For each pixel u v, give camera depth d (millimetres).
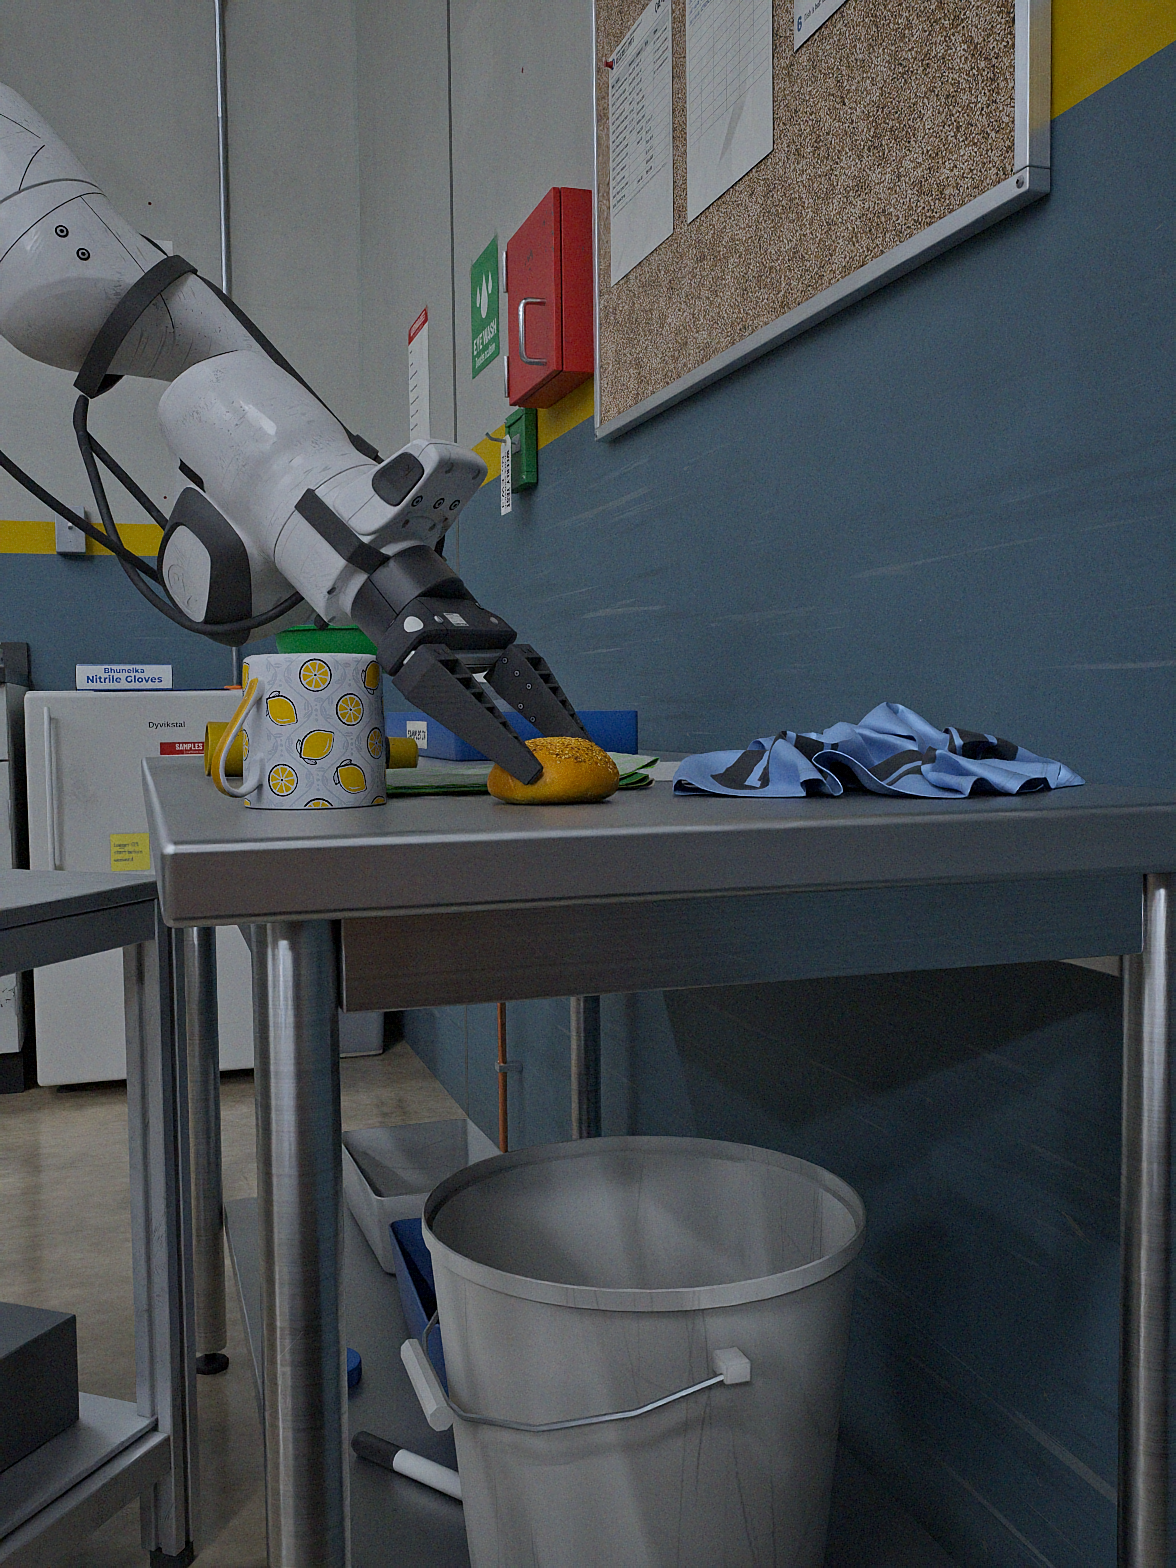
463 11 2586
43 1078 2925
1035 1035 1023
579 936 700
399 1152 1767
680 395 1596
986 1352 1095
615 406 1799
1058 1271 1005
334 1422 672
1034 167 969
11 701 3022
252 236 3669
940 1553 1017
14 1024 2959
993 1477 1090
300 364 3722
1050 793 844
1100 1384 964
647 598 1760
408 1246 1440
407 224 3140
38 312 905
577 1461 821
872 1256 1262
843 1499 1088
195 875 607
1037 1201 1026
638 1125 1849
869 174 1177
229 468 836
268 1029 655
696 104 1517
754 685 1466
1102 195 927
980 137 1025
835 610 1293
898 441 1179
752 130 1386
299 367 3721
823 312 1265
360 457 843
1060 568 980
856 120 1195
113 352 924
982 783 819
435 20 2810
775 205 1346
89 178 932
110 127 3552
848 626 1271
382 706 814
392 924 672
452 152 2703
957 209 1049
